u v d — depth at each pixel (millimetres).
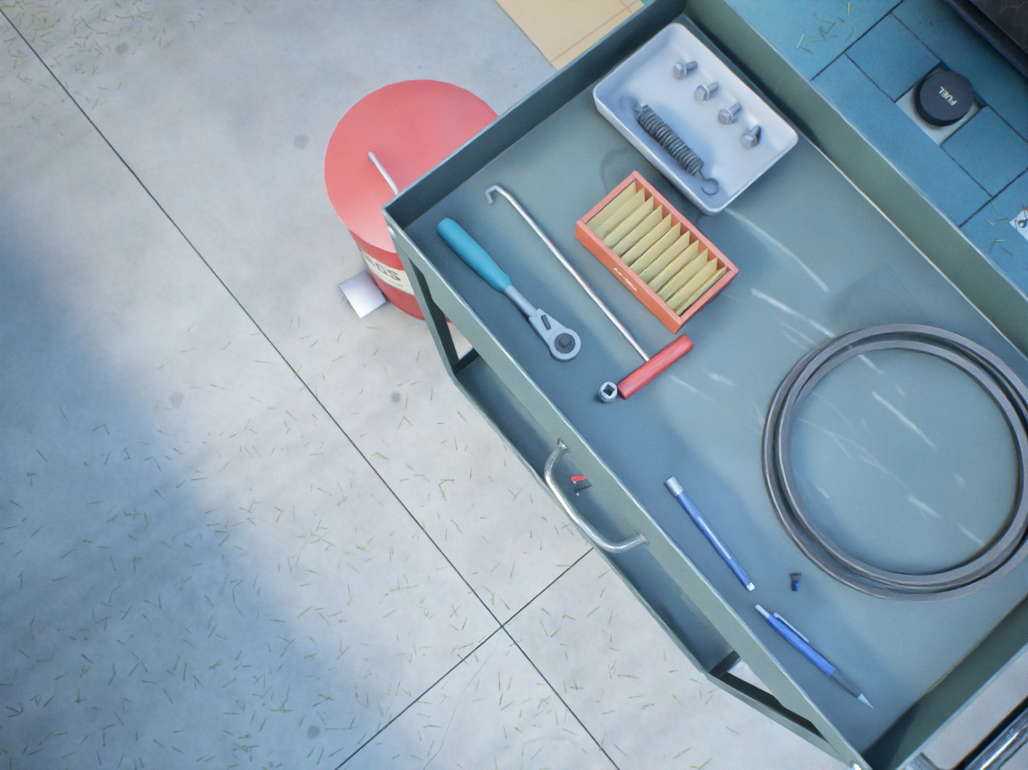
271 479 1618
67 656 1554
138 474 1621
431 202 869
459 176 865
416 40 1805
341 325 1679
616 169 886
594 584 1578
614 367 843
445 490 1613
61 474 1621
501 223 874
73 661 1553
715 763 1514
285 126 1765
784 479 800
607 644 1556
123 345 1672
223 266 1704
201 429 1638
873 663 786
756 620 794
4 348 1672
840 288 859
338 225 1721
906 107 1208
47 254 1710
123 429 1639
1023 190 1155
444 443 1631
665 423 832
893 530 811
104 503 1610
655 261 831
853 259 865
